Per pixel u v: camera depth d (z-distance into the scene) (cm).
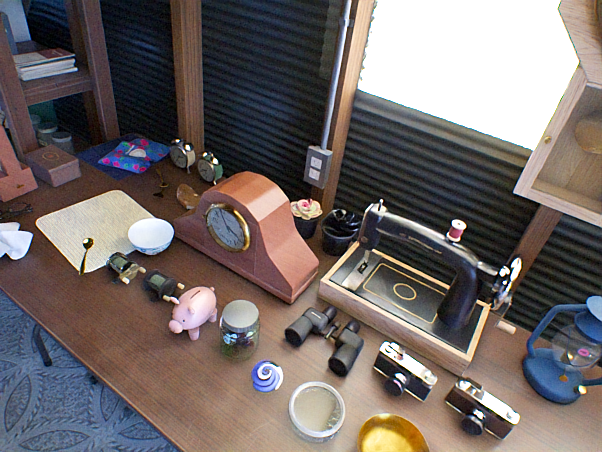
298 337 96.3
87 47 152.5
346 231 123.4
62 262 110.4
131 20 159.0
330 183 133.3
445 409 90.5
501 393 95.3
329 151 122.5
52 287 103.4
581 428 90.6
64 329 94.5
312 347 99.0
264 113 143.1
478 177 111.4
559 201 83.8
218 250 114.5
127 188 140.0
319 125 132.3
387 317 101.3
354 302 105.2
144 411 82.2
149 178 146.3
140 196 137.4
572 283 109.9
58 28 187.3
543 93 94.3
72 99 209.1
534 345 107.7
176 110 168.5
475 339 98.9
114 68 179.1
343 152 131.3
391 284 109.8
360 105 121.0
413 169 121.1
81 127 216.3
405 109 114.0
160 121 176.8
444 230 125.0
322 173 123.4
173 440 78.5
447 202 120.2
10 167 125.0
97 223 123.7
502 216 112.7
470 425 84.7
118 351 91.8
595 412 94.2
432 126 112.3
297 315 106.1
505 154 105.0
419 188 123.3
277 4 121.5
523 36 91.1
